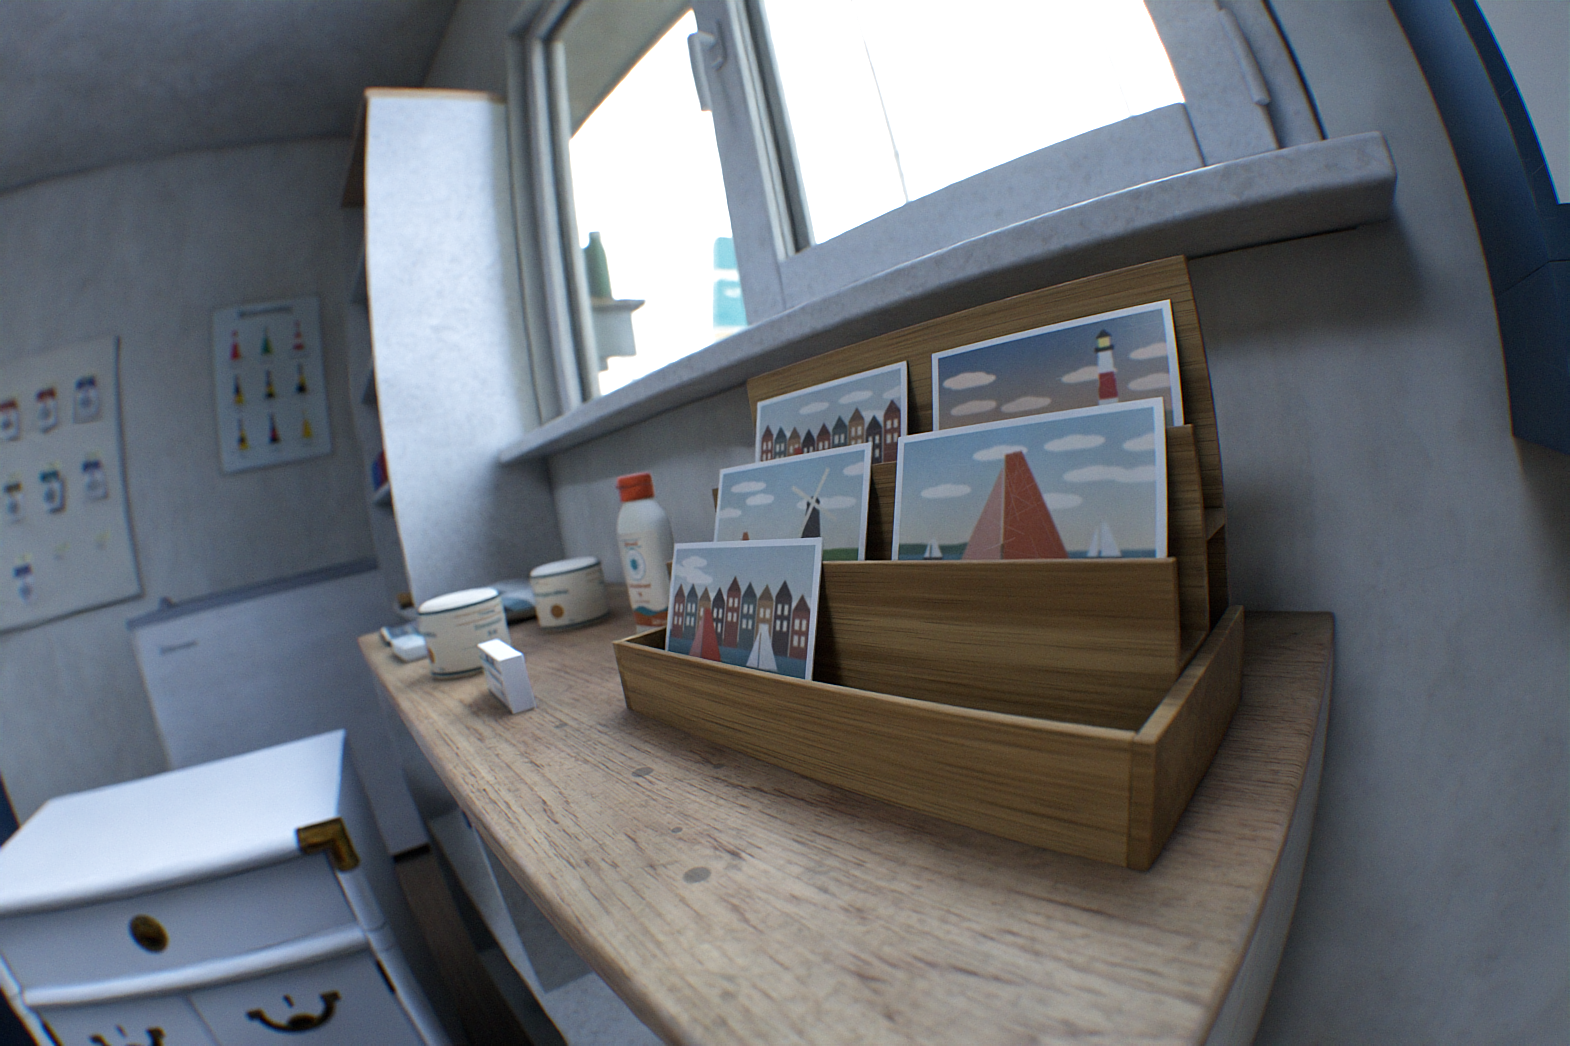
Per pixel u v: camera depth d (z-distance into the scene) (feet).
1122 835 0.603
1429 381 0.866
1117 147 1.337
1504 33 0.287
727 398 2.621
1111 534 0.836
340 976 1.883
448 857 2.896
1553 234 0.364
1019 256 1.251
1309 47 0.828
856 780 0.918
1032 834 0.695
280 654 4.529
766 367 2.214
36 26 1.620
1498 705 0.795
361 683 4.994
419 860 5.168
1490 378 0.747
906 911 0.633
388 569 4.961
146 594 4.997
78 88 2.750
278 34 3.955
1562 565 0.653
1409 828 0.970
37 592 3.964
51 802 1.859
